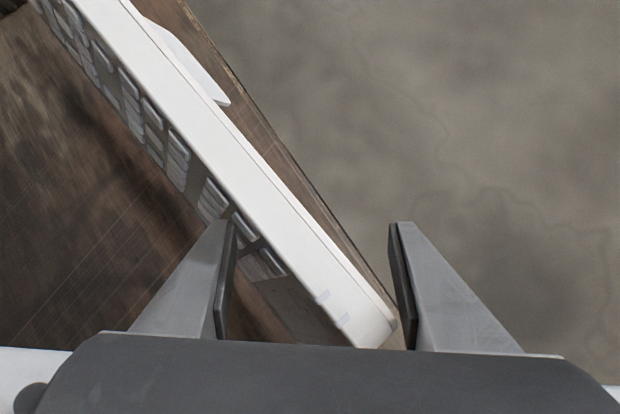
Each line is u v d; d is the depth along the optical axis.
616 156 1.108
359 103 1.247
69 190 0.350
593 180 1.106
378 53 1.268
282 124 1.271
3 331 0.334
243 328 0.306
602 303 1.046
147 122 0.171
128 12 0.148
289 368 0.059
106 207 0.341
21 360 0.087
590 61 1.167
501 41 1.217
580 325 1.045
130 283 0.326
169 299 0.123
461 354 0.062
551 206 1.109
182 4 0.368
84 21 0.156
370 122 1.230
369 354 0.062
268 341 0.301
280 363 0.060
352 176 1.208
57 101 0.368
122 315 0.322
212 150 0.137
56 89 0.371
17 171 0.361
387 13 1.289
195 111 0.140
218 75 0.349
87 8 0.147
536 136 1.150
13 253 0.346
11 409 0.080
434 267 0.124
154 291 0.322
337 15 1.314
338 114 1.250
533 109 1.166
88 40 0.169
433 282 0.119
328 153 1.232
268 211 0.133
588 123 1.136
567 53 1.181
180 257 0.324
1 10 0.390
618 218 1.078
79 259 0.336
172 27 0.365
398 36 1.269
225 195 0.141
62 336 0.326
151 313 0.119
